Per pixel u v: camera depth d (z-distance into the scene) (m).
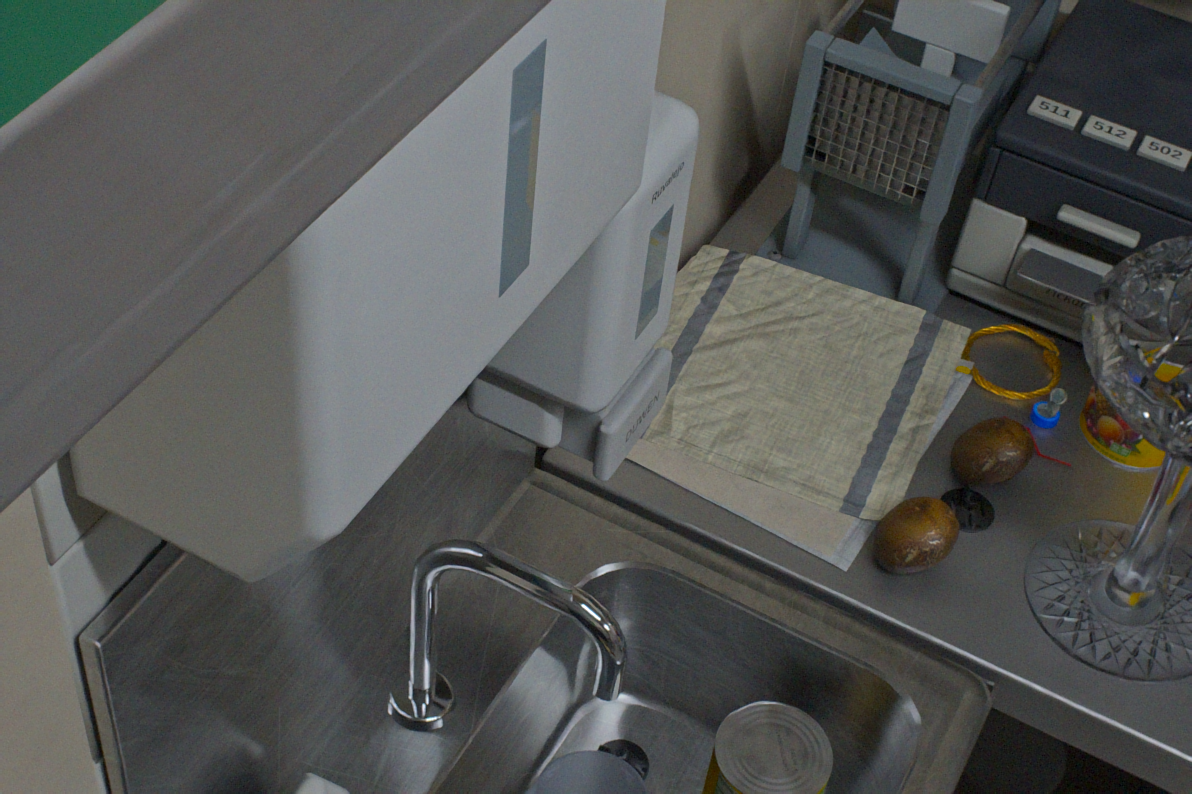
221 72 0.112
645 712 1.217
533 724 1.142
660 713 1.218
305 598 0.922
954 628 1.127
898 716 1.096
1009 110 1.265
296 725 0.986
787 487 1.199
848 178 1.258
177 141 0.110
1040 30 1.362
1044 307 1.318
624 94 0.699
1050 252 1.287
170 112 0.108
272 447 0.587
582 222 0.716
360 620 1.011
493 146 0.598
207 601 0.815
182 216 0.114
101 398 0.114
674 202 0.909
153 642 0.781
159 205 0.111
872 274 1.363
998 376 1.301
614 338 0.917
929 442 1.243
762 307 1.331
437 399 0.648
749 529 1.175
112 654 0.750
